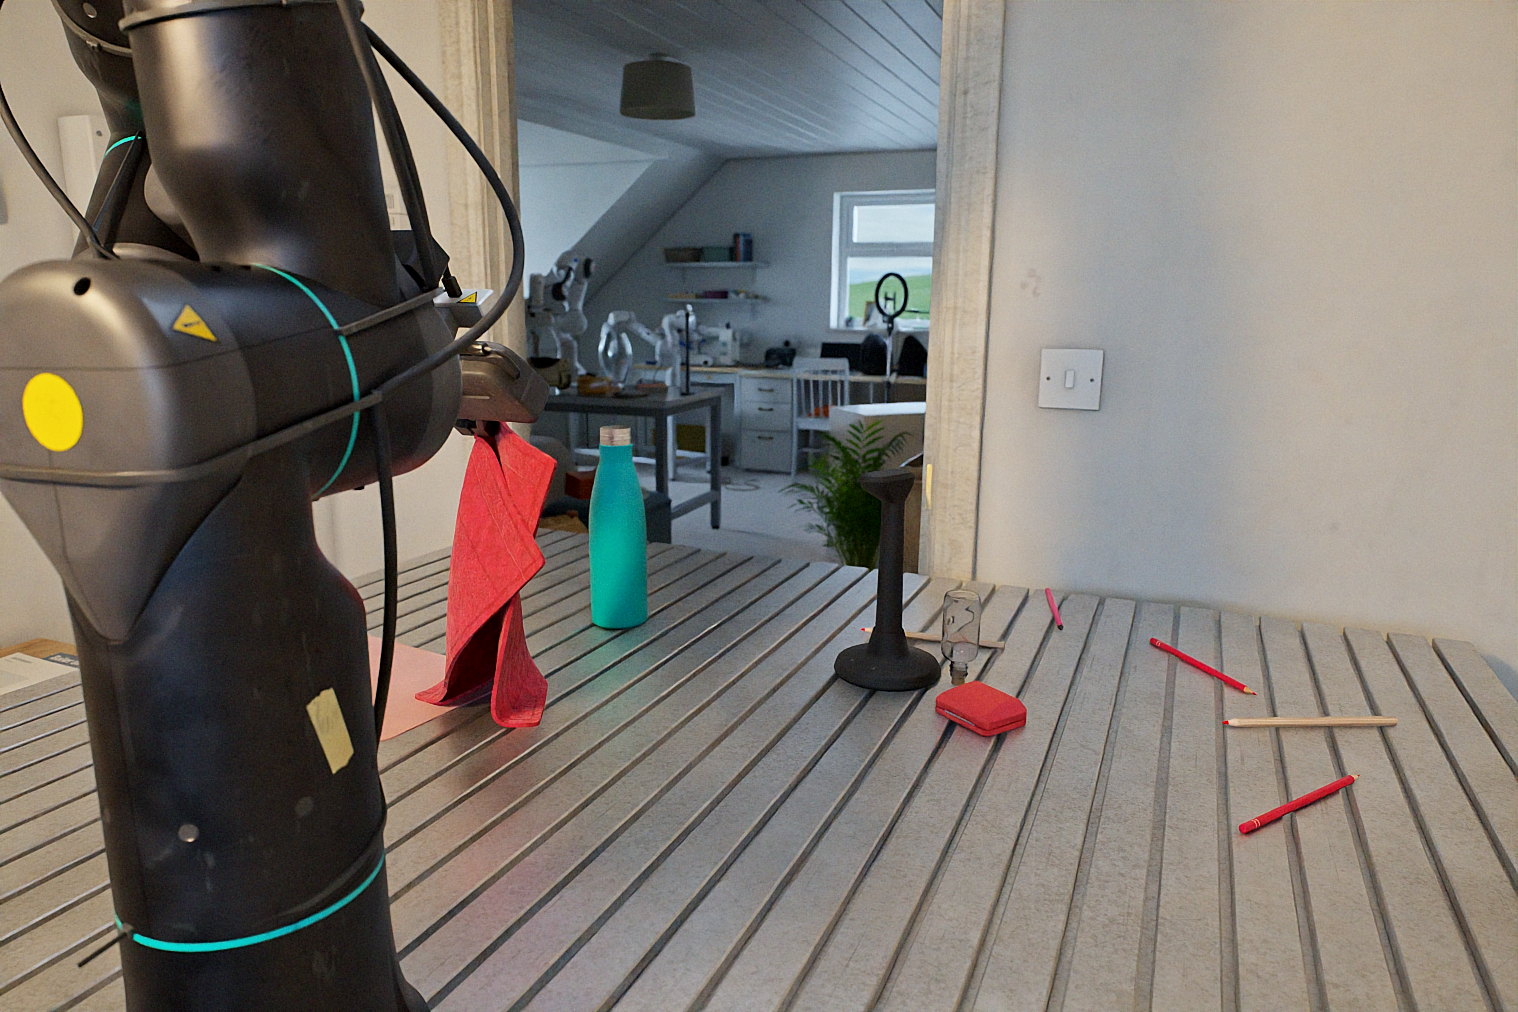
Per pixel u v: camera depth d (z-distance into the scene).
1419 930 0.663
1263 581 1.380
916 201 7.398
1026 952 0.637
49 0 1.449
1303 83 1.251
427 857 0.738
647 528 4.401
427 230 0.550
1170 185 1.330
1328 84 1.241
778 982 0.608
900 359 7.050
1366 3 1.210
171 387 0.378
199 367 0.388
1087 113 1.352
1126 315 1.382
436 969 0.617
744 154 7.484
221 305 0.412
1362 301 1.271
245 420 0.408
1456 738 0.952
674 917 0.671
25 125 1.434
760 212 7.697
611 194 7.112
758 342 7.911
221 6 0.436
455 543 0.928
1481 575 1.279
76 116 1.455
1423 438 1.275
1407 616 1.320
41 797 0.821
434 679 1.071
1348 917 0.676
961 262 1.439
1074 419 1.436
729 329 7.608
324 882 0.474
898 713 0.998
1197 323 1.350
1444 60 1.192
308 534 0.450
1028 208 1.405
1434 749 0.928
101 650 0.426
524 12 3.702
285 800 0.453
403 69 0.544
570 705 1.011
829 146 7.039
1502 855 0.767
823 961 0.627
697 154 7.300
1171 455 1.395
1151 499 1.416
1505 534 1.260
